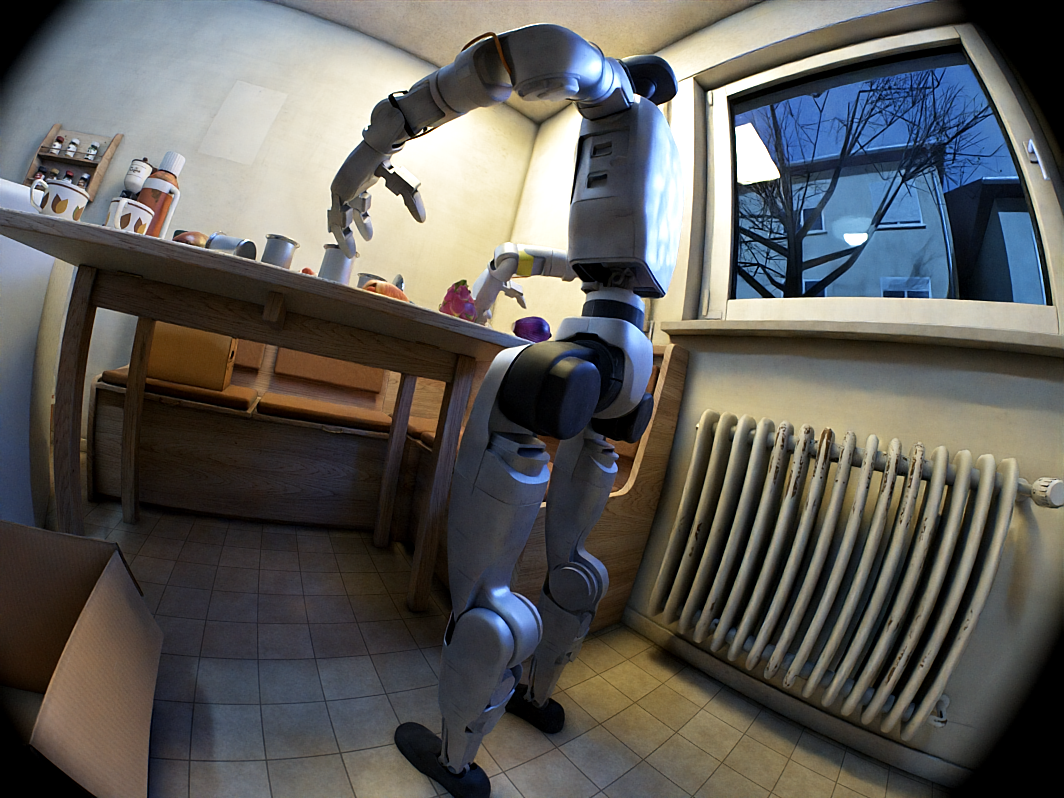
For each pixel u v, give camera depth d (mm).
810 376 714
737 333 876
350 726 443
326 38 1242
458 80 262
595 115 394
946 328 409
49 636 189
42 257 336
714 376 944
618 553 926
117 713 142
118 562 276
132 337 1048
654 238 416
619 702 628
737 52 876
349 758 374
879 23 423
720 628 642
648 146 382
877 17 408
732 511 747
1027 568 204
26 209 272
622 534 922
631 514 932
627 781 402
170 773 199
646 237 401
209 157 1105
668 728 538
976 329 351
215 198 1170
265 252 463
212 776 234
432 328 551
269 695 440
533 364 364
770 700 567
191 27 817
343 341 732
